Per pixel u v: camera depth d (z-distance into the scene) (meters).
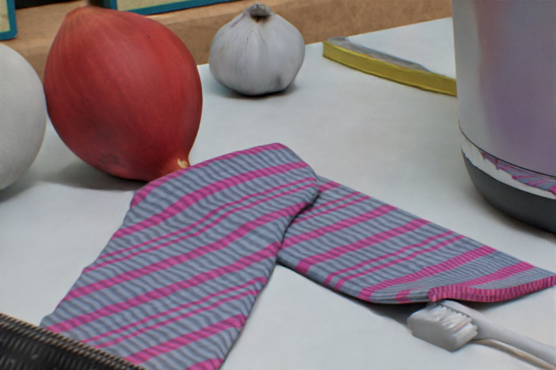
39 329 0.373
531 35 0.542
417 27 0.887
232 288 0.529
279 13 1.017
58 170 0.662
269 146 0.649
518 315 0.514
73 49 0.622
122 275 0.541
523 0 0.539
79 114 0.617
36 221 0.604
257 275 0.539
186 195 0.602
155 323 0.503
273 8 1.014
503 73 0.560
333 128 0.710
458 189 0.630
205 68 0.812
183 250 0.562
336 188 0.621
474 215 0.602
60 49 0.628
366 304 0.524
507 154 0.573
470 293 0.506
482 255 0.552
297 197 0.600
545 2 0.532
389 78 0.783
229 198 0.599
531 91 0.551
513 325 0.506
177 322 0.503
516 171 0.572
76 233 0.591
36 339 0.371
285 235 0.574
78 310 0.514
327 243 0.566
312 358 0.486
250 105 0.747
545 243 0.573
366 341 0.497
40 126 0.619
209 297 0.522
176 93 0.622
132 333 0.496
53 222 0.603
